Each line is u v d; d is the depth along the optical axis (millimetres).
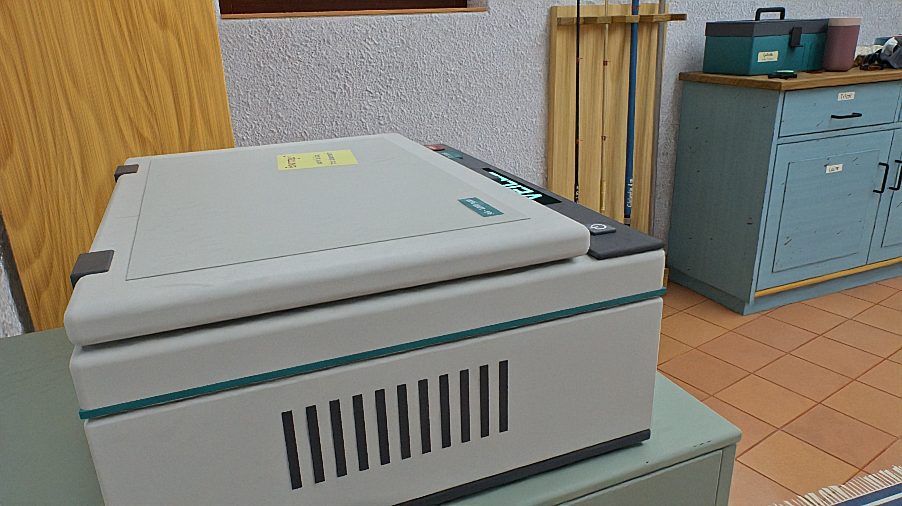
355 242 398
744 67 2143
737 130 2177
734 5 2384
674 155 2495
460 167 590
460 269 389
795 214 2195
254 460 375
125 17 834
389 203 479
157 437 349
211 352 345
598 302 435
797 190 2162
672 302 2425
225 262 371
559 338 432
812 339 2128
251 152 685
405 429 408
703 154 2338
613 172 2356
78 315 318
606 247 436
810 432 1662
